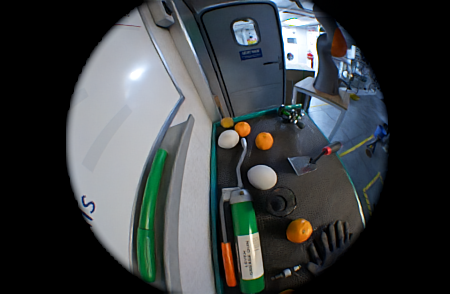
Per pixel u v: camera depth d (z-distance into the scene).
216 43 0.887
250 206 0.199
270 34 0.776
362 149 0.767
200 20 0.630
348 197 0.135
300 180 0.235
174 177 0.078
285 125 0.377
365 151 0.715
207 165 0.322
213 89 1.335
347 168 0.790
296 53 2.280
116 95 0.066
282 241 0.152
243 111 1.688
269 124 0.404
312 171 0.236
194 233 0.149
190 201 0.181
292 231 0.136
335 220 0.122
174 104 0.194
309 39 1.658
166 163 0.103
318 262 0.065
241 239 0.149
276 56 1.003
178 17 0.146
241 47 0.939
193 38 0.782
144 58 0.104
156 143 0.125
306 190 0.212
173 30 0.179
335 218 0.125
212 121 0.487
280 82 1.297
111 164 0.057
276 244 0.152
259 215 0.215
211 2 0.424
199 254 0.127
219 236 0.203
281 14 0.799
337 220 0.111
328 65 0.353
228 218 0.230
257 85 1.348
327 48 0.273
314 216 0.160
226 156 0.364
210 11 0.550
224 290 0.080
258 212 0.221
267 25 0.684
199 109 0.365
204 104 0.416
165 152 0.105
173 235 0.050
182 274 0.064
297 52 2.243
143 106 0.111
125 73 0.074
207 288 0.070
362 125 0.956
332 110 1.482
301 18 0.772
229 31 0.775
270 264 0.118
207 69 1.112
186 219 0.148
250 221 0.174
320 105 1.675
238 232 0.162
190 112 0.285
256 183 0.228
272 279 0.078
